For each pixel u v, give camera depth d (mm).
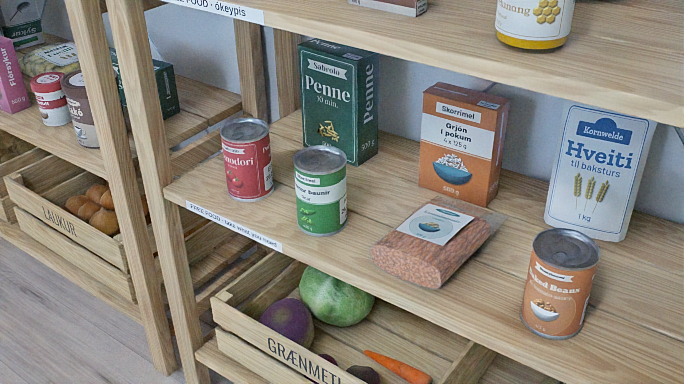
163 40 1528
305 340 1210
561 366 746
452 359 1242
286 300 1243
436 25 708
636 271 882
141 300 1308
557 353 763
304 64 1092
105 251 1353
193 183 1086
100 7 1010
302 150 951
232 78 1445
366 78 1052
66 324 1547
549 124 1046
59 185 1654
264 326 1137
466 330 806
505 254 918
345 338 1292
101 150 1130
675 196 976
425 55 661
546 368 756
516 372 1227
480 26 703
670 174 966
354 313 1255
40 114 1359
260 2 786
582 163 898
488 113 933
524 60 622
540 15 608
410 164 1127
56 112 1296
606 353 761
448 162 1011
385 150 1169
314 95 1108
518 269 890
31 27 1661
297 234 965
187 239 1459
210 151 1316
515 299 841
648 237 945
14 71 1334
